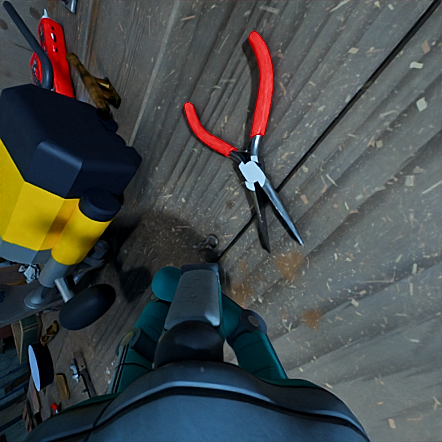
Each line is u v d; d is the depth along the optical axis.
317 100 0.126
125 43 0.245
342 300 0.129
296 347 0.151
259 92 0.139
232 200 0.173
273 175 0.149
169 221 0.228
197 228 0.202
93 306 0.225
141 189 0.256
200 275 0.092
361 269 0.121
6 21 0.388
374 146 0.111
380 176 0.111
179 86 0.197
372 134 0.111
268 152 0.149
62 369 0.616
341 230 0.125
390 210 0.110
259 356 0.100
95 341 0.418
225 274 0.186
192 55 0.183
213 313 0.065
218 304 0.073
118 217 0.301
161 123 0.220
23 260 0.248
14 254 0.241
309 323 0.143
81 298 0.231
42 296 0.307
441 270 0.101
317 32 0.123
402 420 0.117
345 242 0.125
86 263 0.290
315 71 0.125
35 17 0.405
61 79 0.336
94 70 0.300
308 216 0.136
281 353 0.159
